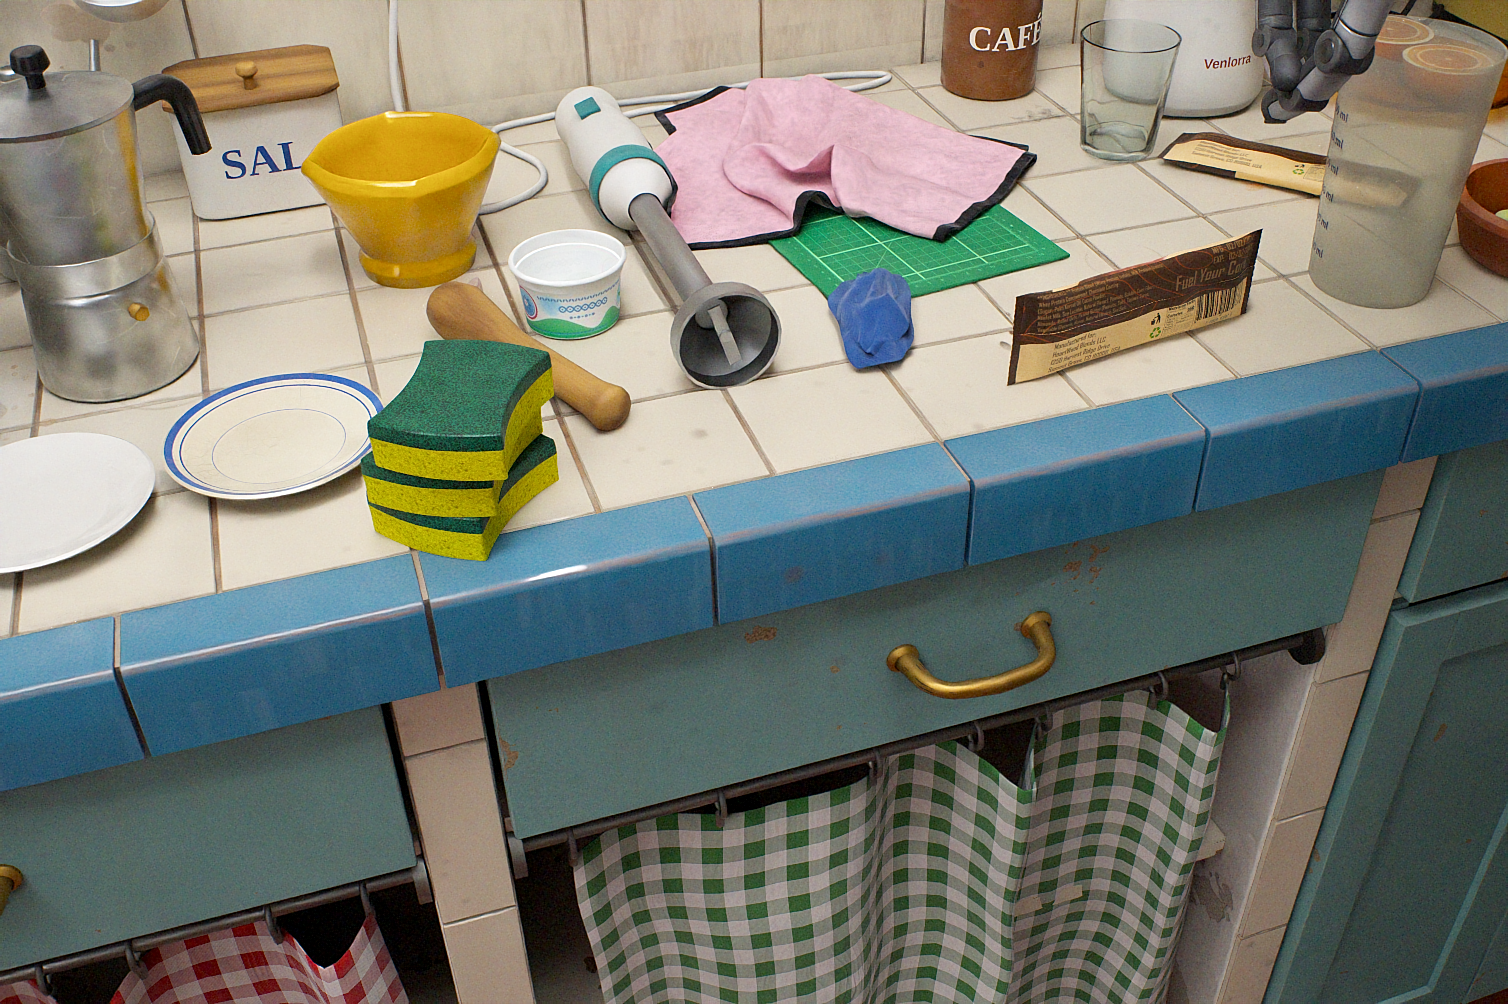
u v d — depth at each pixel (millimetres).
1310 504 938
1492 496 996
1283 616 996
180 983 921
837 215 1072
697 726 873
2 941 795
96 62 1056
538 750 842
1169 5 1160
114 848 783
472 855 889
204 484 799
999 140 1176
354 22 1148
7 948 799
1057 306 861
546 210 1095
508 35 1193
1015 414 866
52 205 818
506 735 827
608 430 857
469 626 755
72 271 844
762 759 908
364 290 1006
